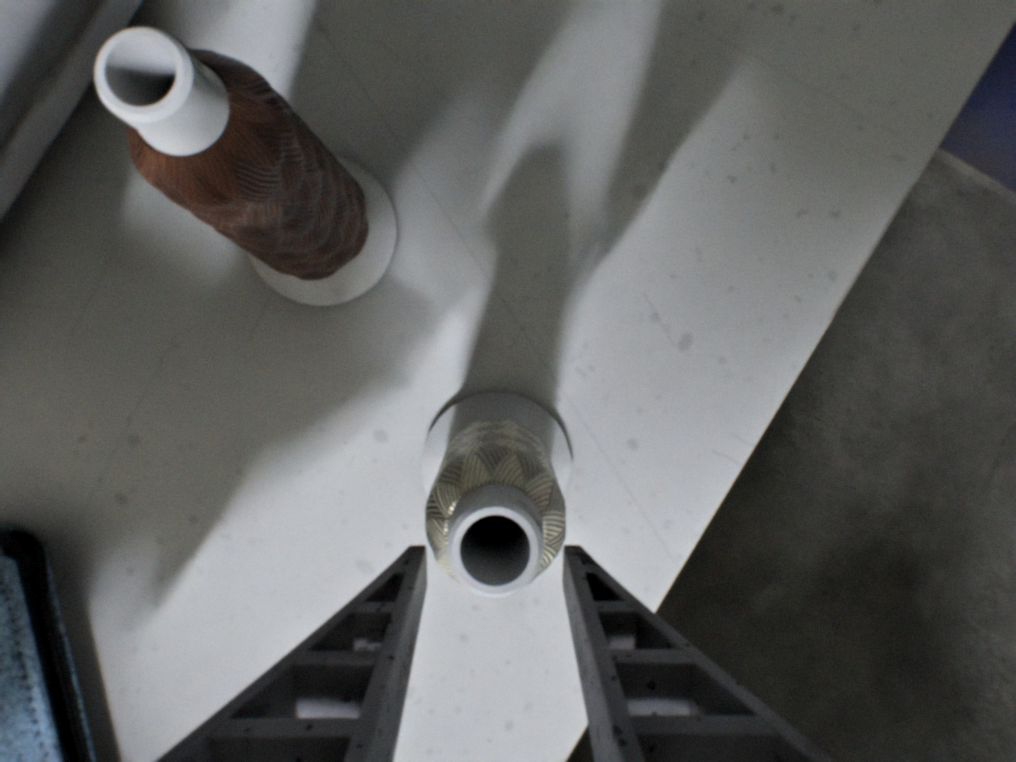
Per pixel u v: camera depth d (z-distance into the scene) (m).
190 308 0.211
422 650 0.210
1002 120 0.871
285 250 0.161
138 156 0.121
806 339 0.213
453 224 0.212
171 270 0.211
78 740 0.197
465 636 0.210
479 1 0.214
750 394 0.213
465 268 0.212
